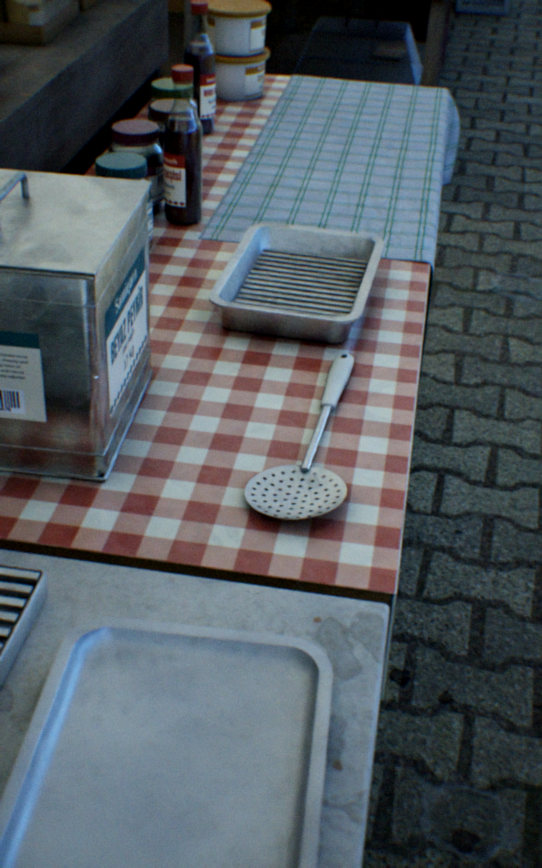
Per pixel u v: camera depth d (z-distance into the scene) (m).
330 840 0.747
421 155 2.035
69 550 1.064
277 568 1.043
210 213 1.770
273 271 1.564
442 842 1.665
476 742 1.827
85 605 0.933
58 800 0.763
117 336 1.140
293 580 1.036
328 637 0.911
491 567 2.210
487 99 4.933
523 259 3.474
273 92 2.344
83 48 1.903
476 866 1.630
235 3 2.245
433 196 1.861
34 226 1.103
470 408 2.716
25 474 1.156
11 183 1.114
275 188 1.871
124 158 1.579
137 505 1.118
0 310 1.056
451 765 1.785
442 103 2.311
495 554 2.240
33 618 0.908
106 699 0.842
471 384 2.813
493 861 1.640
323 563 1.052
